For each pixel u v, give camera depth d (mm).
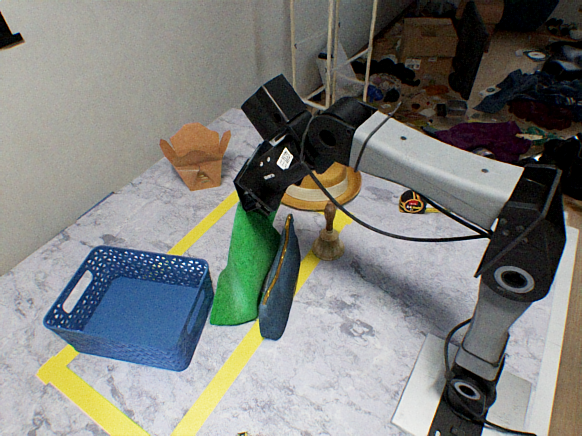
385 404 676
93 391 713
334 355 744
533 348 735
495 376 528
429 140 414
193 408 685
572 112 2764
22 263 942
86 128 1547
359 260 905
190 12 1799
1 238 1403
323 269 891
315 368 728
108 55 1517
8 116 1280
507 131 2630
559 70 3239
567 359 1602
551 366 712
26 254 1511
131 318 813
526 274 372
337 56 3115
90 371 741
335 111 434
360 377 712
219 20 1983
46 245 981
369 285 854
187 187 1120
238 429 658
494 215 366
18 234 1454
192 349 752
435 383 682
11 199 1386
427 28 3496
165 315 815
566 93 3011
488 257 389
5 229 1404
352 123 433
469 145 2521
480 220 379
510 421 632
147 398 701
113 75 1568
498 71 3481
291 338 773
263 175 553
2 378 737
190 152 970
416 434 625
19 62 1250
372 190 1076
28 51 1262
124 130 1713
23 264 939
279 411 676
